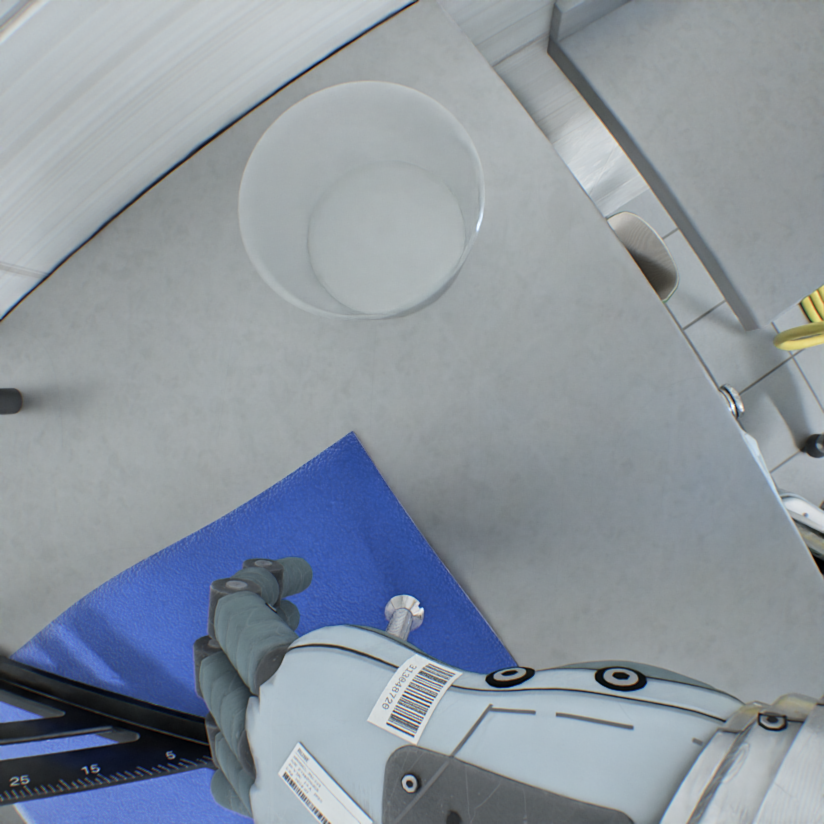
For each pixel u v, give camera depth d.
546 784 0.078
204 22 0.168
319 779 0.095
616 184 0.848
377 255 0.218
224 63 0.192
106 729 0.221
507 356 0.215
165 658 0.230
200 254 0.224
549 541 0.217
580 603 0.217
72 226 0.220
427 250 0.217
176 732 0.226
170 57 0.173
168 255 0.226
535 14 0.278
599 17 0.299
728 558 0.211
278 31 0.193
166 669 0.230
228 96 0.210
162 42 0.165
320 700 0.097
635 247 0.811
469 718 0.089
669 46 0.299
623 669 0.092
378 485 0.218
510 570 0.218
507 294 0.215
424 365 0.218
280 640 0.116
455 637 0.218
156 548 0.231
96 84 0.164
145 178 0.225
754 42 0.294
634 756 0.077
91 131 0.181
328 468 0.220
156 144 0.210
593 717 0.082
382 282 0.218
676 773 0.073
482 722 0.088
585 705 0.084
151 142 0.207
